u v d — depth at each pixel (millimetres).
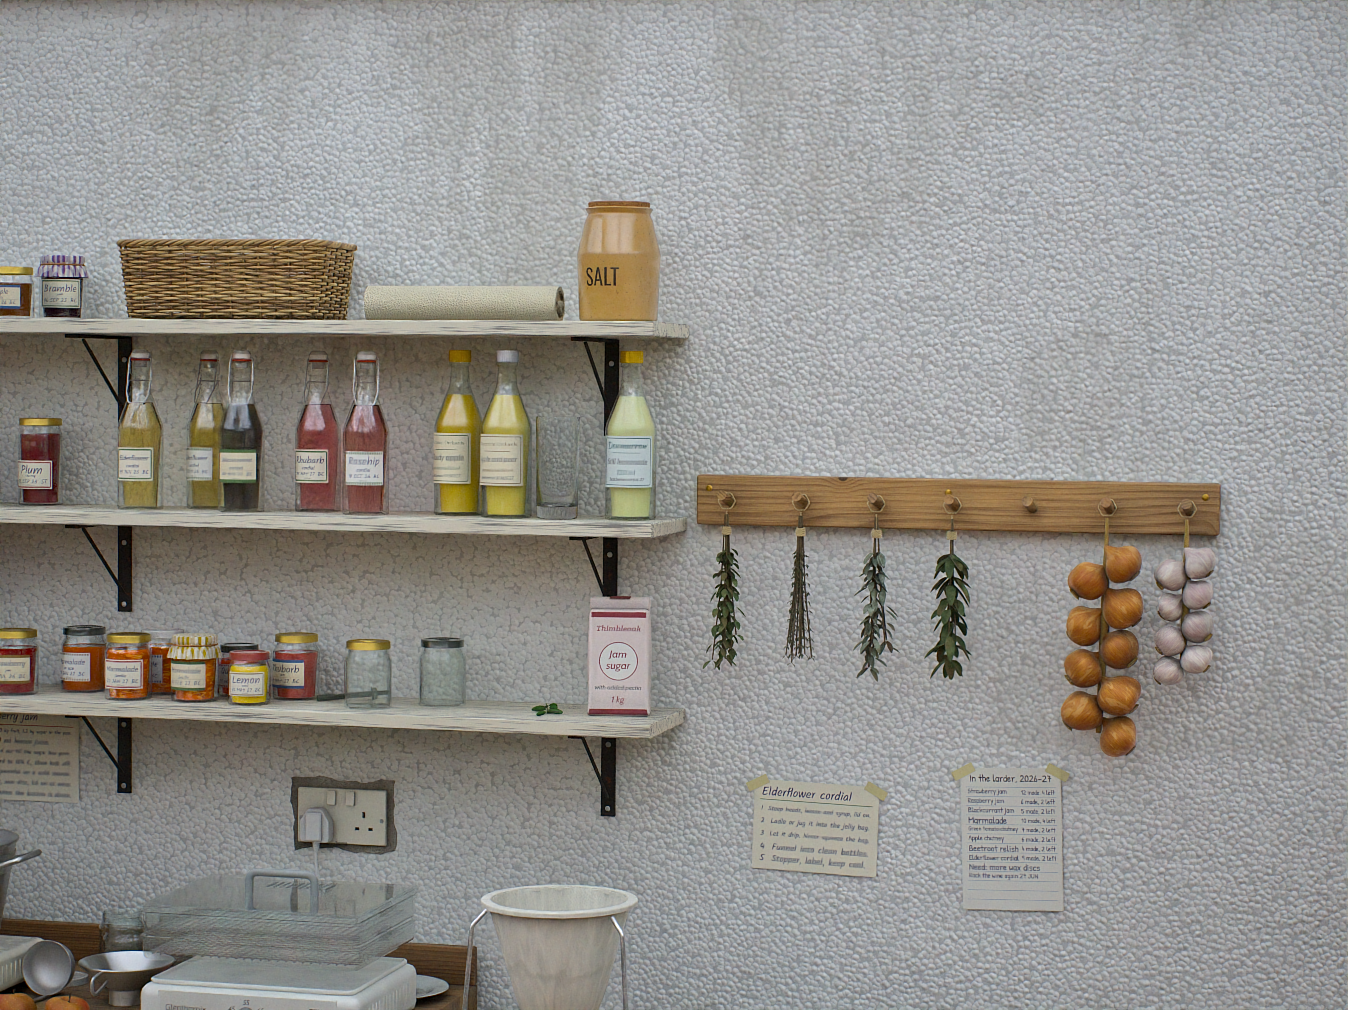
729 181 4173
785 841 4188
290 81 4337
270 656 4383
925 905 4144
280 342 4358
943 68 4088
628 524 4008
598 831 4263
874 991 4168
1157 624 4044
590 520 4064
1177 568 3945
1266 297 3988
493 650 4293
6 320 4234
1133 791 4062
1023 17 4057
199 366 4314
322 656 4362
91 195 4427
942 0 4084
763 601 4186
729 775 4209
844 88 4125
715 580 4203
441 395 4297
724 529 4121
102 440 4439
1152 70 4015
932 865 4139
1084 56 4037
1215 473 4015
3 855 4159
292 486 4363
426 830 4331
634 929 4255
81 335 4244
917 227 4107
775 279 4162
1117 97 4028
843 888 4173
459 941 4325
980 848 4116
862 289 4130
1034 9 4052
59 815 4483
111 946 4437
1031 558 4085
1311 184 3967
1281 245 3980
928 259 4104
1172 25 4005
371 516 4123
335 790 4353
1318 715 3993
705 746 4217
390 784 4339
